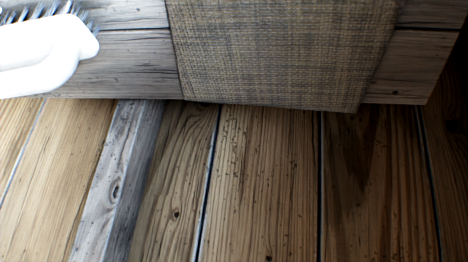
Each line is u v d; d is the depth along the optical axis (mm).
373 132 467
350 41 326
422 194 415
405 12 296
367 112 484
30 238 447
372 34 316
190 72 392
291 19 315
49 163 504
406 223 400
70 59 305
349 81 373
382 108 484
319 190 442
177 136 501
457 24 297
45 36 317
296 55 352
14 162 513
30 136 539
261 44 346
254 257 404
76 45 317
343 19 307
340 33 320
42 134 534
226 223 429
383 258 384
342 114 487
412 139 454
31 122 549
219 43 350
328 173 446
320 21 313
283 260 398
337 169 447
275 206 432
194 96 427
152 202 454
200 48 359
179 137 500
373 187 428
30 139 532
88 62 401
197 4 313
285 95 405
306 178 446
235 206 438
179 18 330
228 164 469
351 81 372
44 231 450
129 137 434
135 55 383
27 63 354
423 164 435
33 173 499
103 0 324
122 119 449
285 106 423
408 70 354
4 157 520
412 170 433
